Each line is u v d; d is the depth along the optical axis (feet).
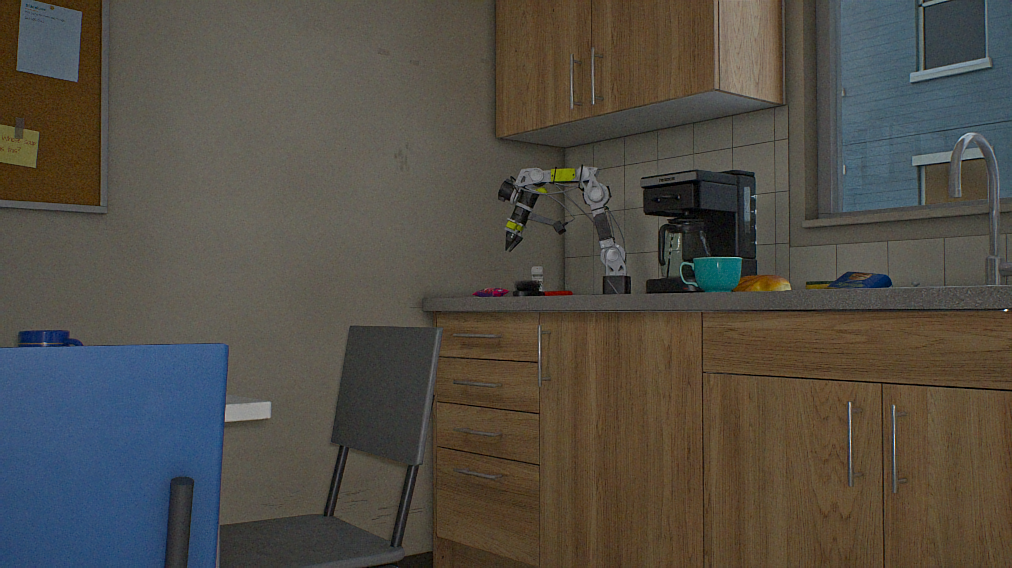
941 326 5.937
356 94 9.640
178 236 8.457
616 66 9.314
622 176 10.681
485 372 9.450
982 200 7.856
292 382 9.126
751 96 8.716
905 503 6.100
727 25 8.514
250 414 4.416
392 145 9.901
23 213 7.663
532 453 8.889
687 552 7.459
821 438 6.570
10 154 7.570
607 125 10.028
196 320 8.544
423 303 10.065
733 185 8.443
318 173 9.350
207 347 2.778
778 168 9.109
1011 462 5.605
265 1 9.032
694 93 8.578
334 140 9.470
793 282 8.963
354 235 9.591
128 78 8.210
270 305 8.999
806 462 6.657
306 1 9.306
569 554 8.486
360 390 6.248
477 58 10.636
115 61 8.144
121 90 8.171
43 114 7.737
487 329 9.435
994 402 5.685
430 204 10.189
